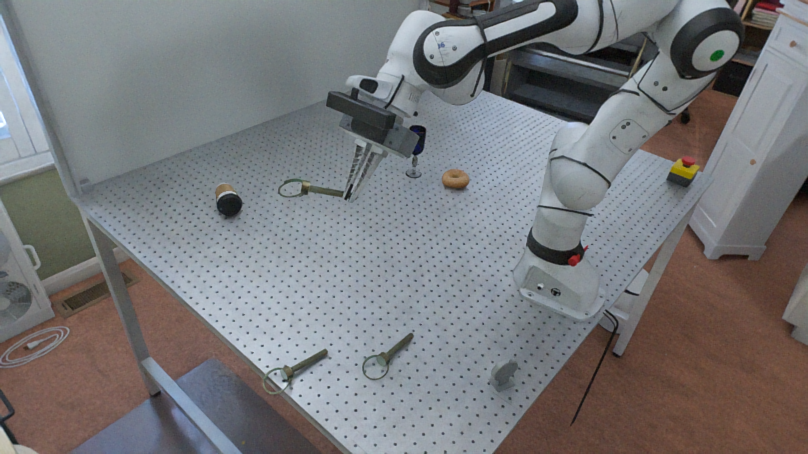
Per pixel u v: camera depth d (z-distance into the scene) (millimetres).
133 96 1505
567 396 2167
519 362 1126
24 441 1877
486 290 1292
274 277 1280
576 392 2185
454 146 1853
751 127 2661
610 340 1274
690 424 2103
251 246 1364
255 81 1794
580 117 3074
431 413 1016
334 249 1376
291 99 1950
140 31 1441
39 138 2056
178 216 1442
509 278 1332
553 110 3453
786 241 3115
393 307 1227
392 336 1159
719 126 4303
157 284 2512
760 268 2902
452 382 1075
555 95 3300
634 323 2204
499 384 1071
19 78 1920
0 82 1883
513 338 1177
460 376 1091
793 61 2414
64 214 2312
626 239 1492
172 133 1648
